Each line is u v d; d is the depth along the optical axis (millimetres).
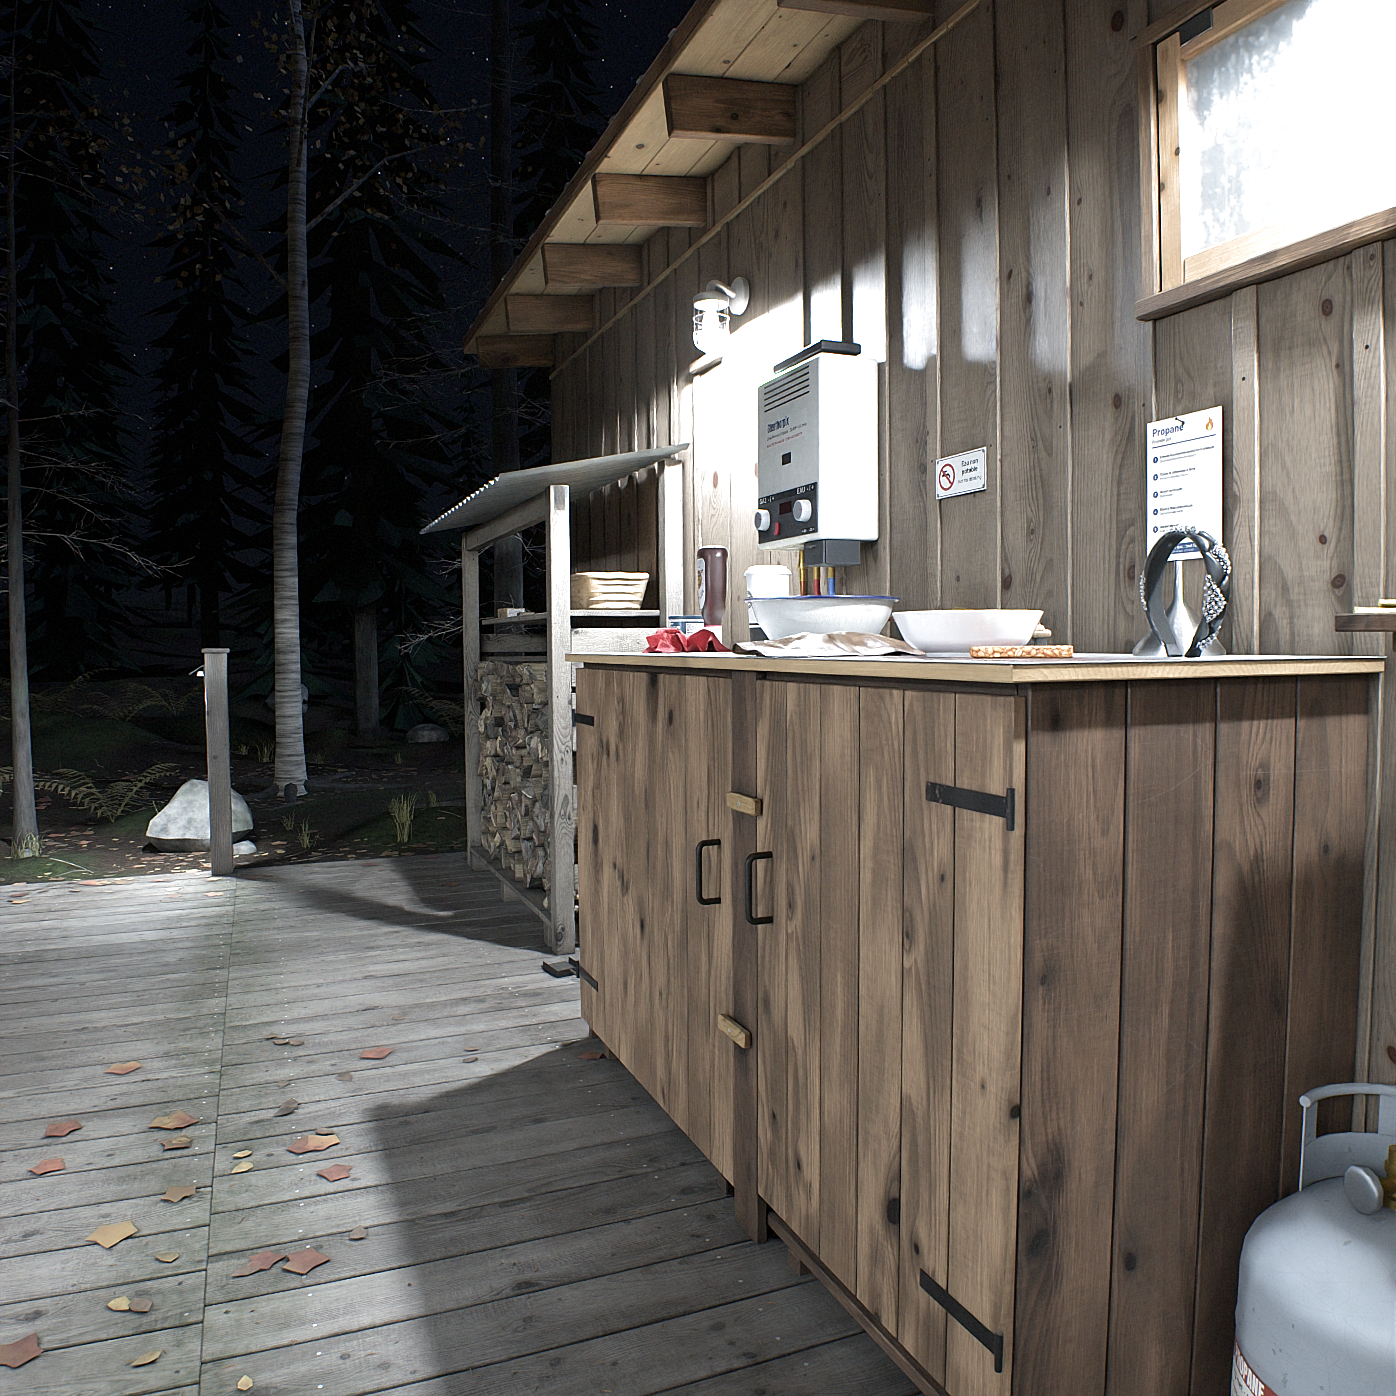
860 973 1364
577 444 4505
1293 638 1404
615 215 3069
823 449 2270
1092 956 1130
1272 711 1225
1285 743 1235
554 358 4800
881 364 2309
